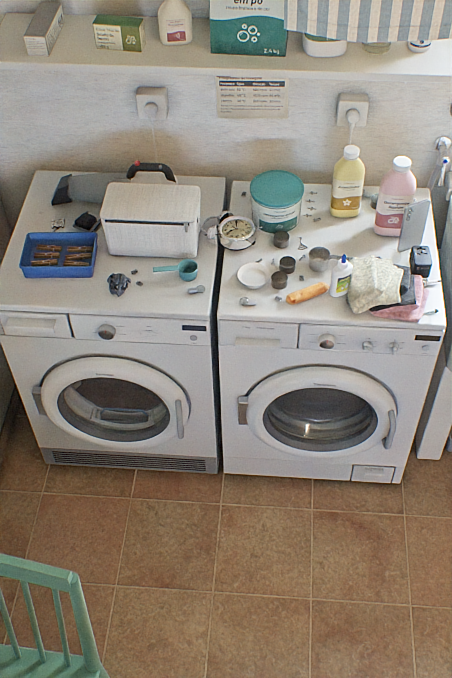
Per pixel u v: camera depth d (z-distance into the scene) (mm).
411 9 983
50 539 2639
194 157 2527
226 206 2566
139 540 2633
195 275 2204
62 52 2064
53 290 2196
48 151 2552
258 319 2136
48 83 2361
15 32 2130
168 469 2769
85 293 2188
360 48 2060
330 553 2596
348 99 2290
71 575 1661
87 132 2484
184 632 2439
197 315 2136
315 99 2335
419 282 2160
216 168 2554
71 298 2176
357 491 2739
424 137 2407
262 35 1998
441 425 2650
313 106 2354
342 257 2075
